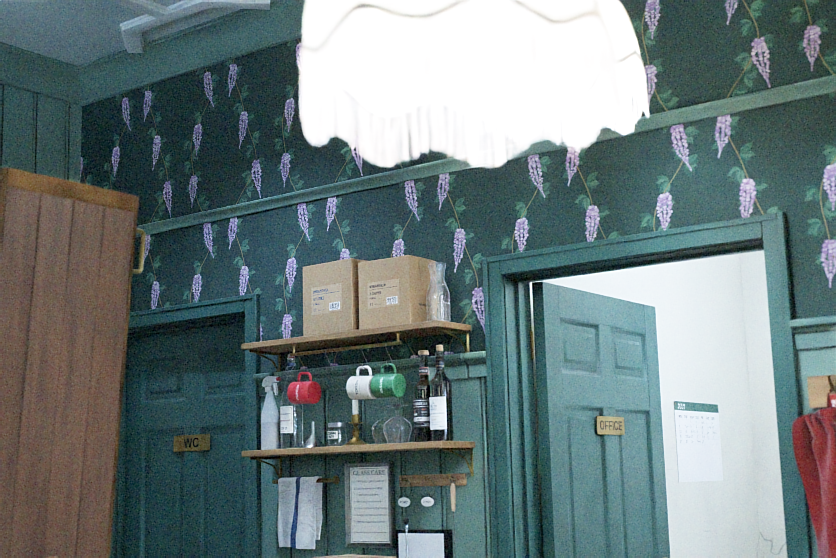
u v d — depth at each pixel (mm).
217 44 5005
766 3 3626
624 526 4456
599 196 3888
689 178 3708
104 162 5404
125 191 5294
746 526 5899
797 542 3363
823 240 3440
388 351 4325
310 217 4625
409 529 4144
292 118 4743
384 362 4274
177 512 5028
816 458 3295
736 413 5968
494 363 4025
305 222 4637
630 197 3821
